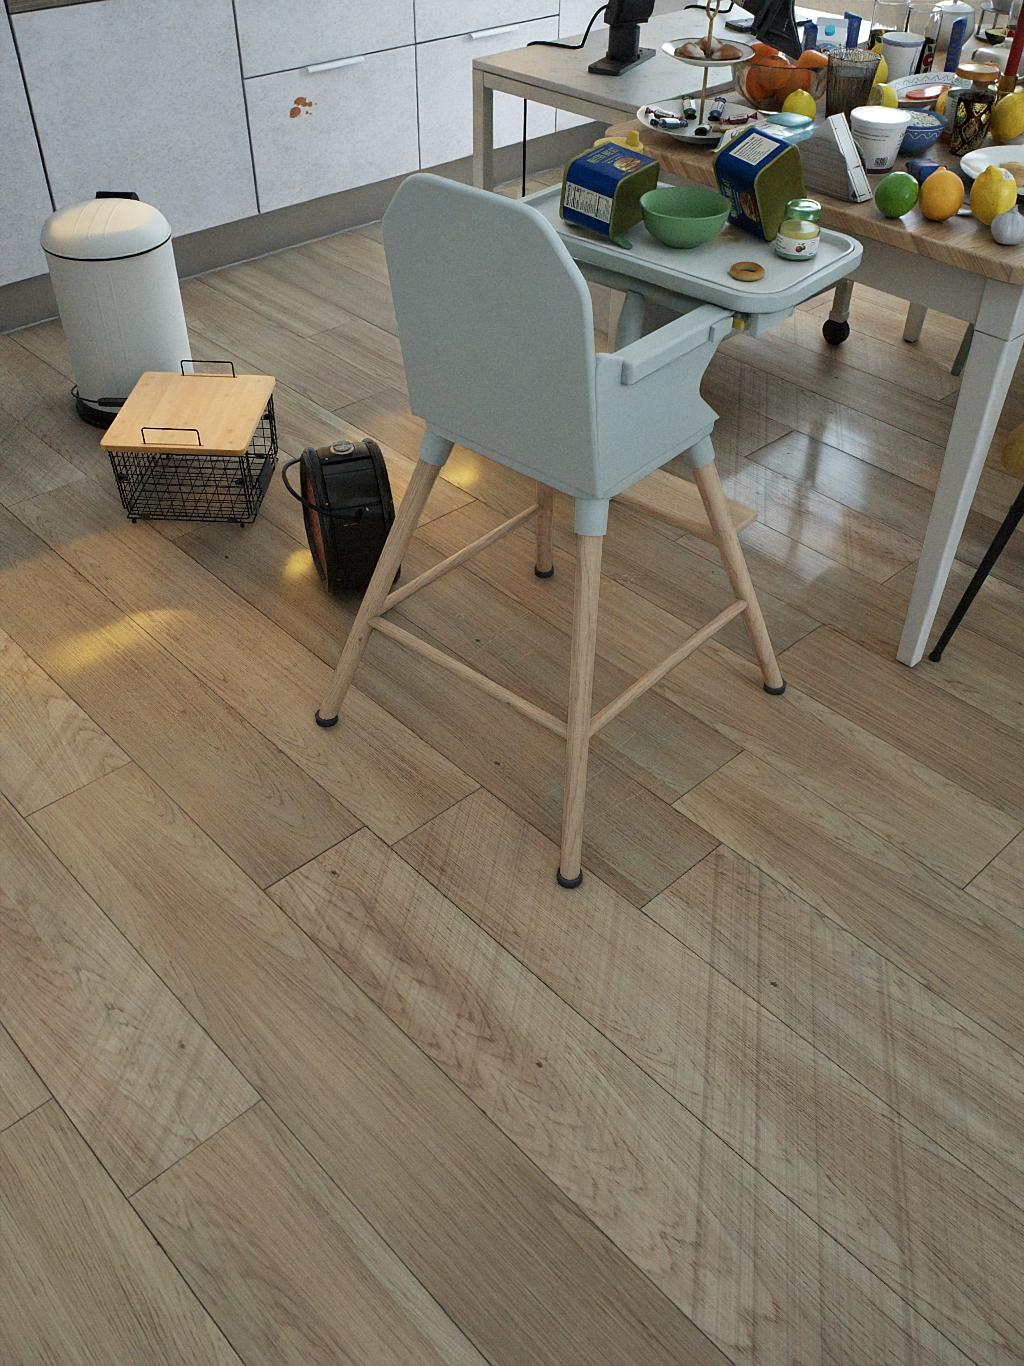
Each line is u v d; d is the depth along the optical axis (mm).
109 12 2906
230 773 1946
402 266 1525
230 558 2406
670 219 1637
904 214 1783
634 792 1927
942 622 2280
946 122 1988
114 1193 1416
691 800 1916
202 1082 1527
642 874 1798
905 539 2493
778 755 1997
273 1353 1286
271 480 2633
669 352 1501
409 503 1790
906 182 1751
